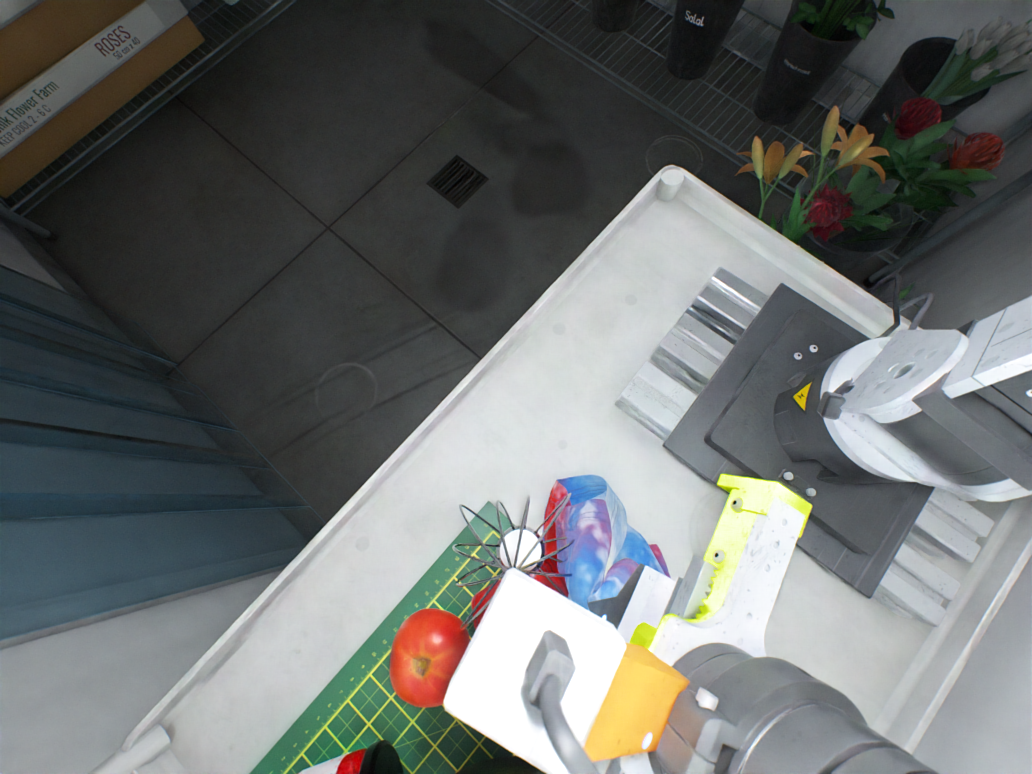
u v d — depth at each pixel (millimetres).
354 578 387
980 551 376
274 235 1418
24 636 469
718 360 390
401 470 407
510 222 1403
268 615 381
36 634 482
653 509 393
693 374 392
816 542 339
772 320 384
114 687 504
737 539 185
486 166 1457
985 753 310
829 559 336
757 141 749
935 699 330
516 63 1559
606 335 434
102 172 1499
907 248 1304
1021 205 881
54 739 425
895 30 1213
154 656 570
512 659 113
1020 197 912
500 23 1606
